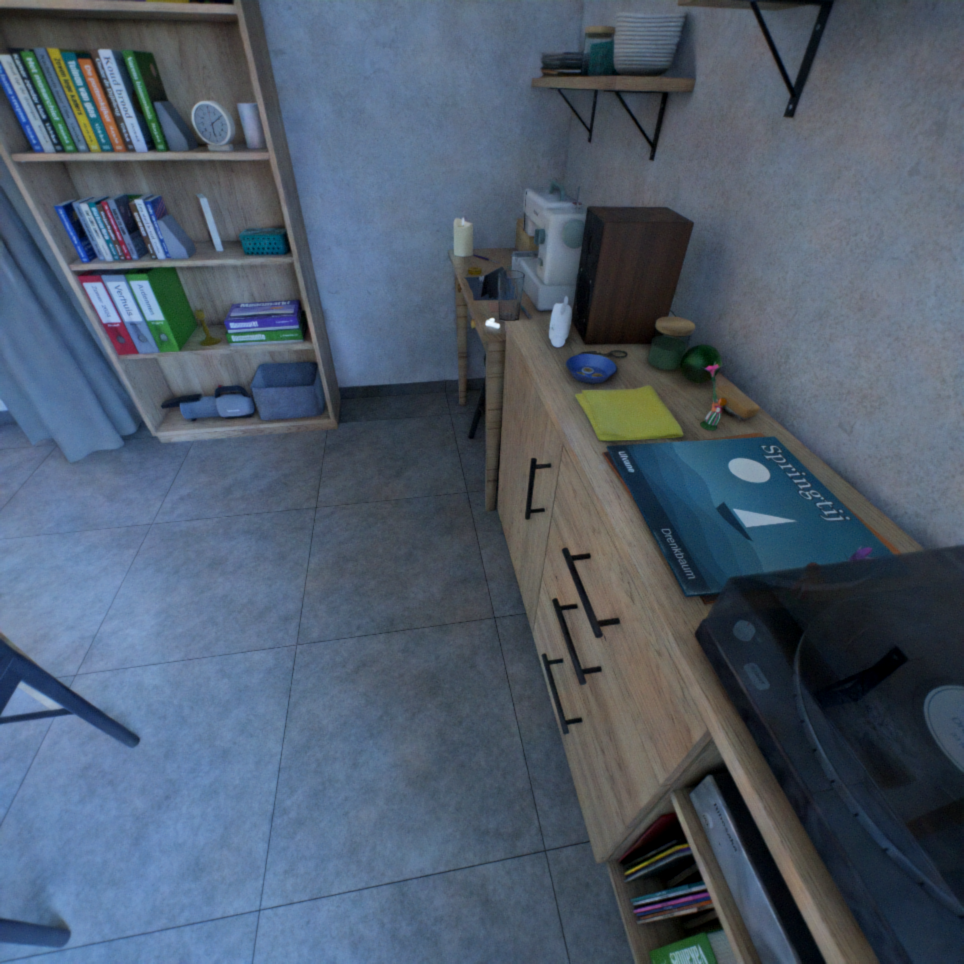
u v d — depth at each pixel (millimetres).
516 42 1668
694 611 566
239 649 1380
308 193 1859
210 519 1783
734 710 477
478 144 1847
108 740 1184
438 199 1948
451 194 1944
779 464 775
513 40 1663
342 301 2150
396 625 1450
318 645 1394
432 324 2292
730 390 911
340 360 2333
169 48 1509
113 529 1735
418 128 1783
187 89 1579
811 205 828
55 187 1594
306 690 1291
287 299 2071
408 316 2247
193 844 1026
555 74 1468
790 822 404
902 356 701
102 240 1622
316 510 1830
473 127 1809
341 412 2370
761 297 965
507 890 977
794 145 849
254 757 1161
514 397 1235
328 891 971
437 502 1876
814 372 857
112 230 1606
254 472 2000
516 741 1200
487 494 1778
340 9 1542
